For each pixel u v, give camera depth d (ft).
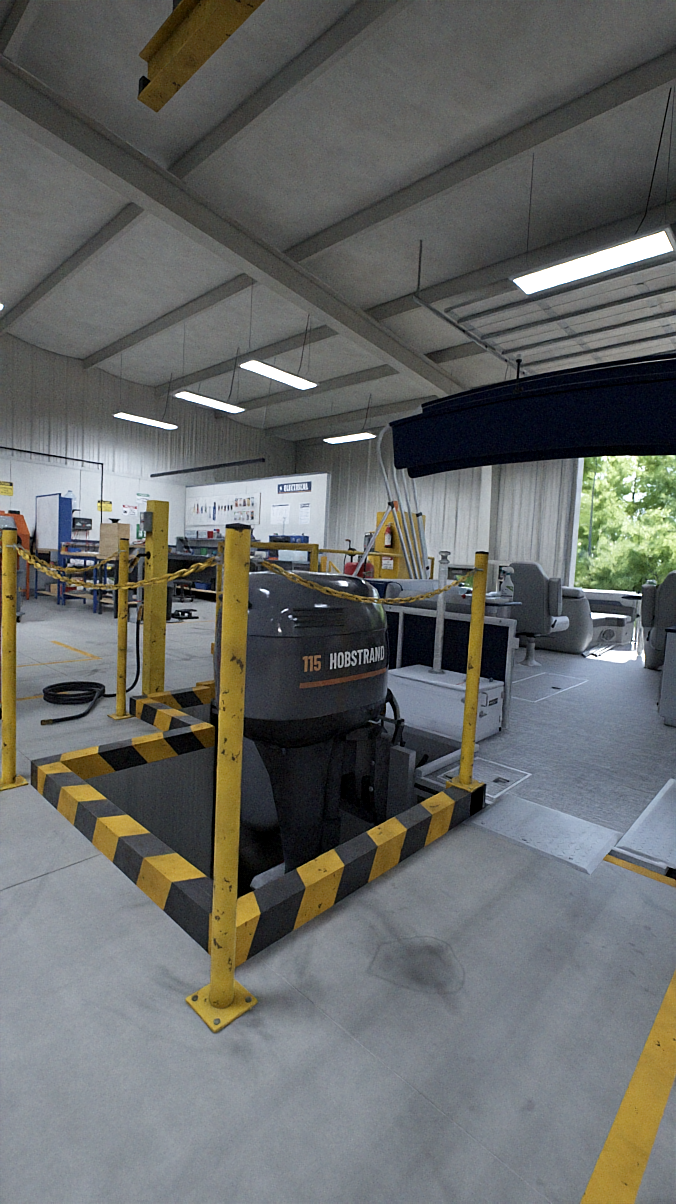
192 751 8.357
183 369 32.790
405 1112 2.989
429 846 5.894
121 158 15.261
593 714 11.757
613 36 11.300
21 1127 2.793
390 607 11.907
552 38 11.440
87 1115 2.877
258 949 4.166
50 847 5.475
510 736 9.926
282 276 19.911
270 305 24.009
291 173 16.116
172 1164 2.664
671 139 13.531
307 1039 3.427
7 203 18.776
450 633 10.944
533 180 15.408
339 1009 3.674
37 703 10.453
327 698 6.518
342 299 22.054
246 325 26.104
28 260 22.424
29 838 5.620
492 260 19.500
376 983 3.921
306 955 4.168
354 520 42.322
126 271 22.431
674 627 11.369
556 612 16.265
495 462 12.590
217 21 6.610
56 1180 2.561
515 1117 2.987
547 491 31.976
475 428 12.077
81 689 11.541
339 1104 3.017
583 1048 3.450
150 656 10.511
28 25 11.933
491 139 14.433
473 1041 3.470
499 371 28.180
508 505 33.684
